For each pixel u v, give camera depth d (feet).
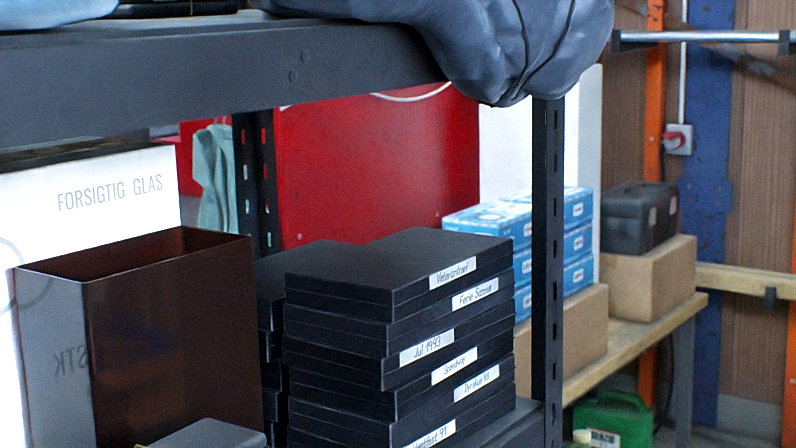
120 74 1.814
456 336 2.973
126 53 1.819
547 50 2.587
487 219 8.107
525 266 8.349
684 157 13.632
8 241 2.610
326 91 2.261
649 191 10.714
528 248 8.381
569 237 8.914
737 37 11.693
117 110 1.817
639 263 10.289
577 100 9.683
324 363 2.844
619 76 13.968
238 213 3.921
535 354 3.379
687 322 11.276
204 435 2.443
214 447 2.376
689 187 13.637
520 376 8.246
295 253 3.456
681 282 10.889
